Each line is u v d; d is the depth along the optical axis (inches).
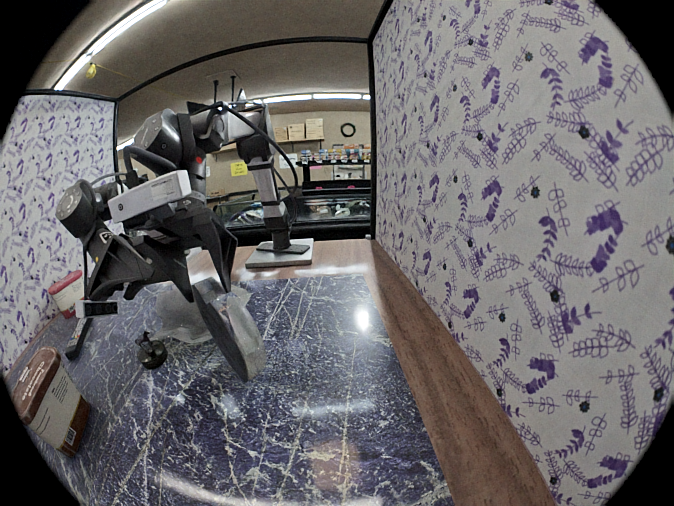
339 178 441.92
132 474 2.80
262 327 15.07
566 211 4.78
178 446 5.61
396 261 25.09
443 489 4.53
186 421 7.11
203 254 30.54
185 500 3.12
